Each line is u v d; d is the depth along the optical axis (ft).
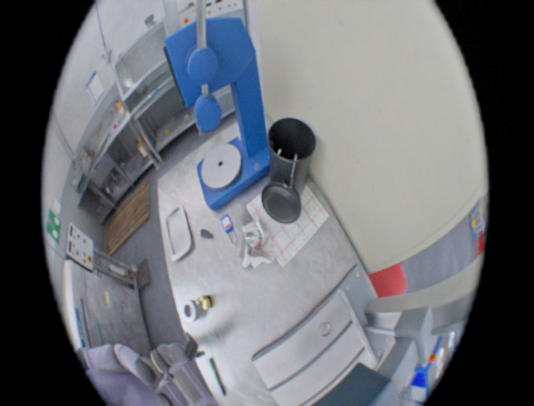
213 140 2.560
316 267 1.614
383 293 1.858
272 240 1.782
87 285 1.155
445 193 0.361
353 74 0.850
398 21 0.270
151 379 0.474
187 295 1.550
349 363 0.988
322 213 1.864
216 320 1.433
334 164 1.567
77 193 2.763
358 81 0.839
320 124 1.520
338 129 1.294
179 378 1.606
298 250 1.708
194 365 2.236
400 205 0.842
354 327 1.152
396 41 0.375
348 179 1.427
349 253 1.625
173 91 6.098
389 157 0.838
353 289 1.355
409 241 0.792
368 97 0.822
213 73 0.896
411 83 0.423
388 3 0.246
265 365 1.107
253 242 1.679
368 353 0.939
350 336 1.118
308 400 0.867
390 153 0.816
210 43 0.868
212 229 1.895
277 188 1.545
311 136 1.471
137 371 0.417
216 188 1.888
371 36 0.529
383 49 0.502
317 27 0.889
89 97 2.090
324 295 1.471
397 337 0.489
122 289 2.801
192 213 2.008
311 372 1.019
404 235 0.846
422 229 0.629
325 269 1.591
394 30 0.340
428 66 0.232
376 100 0.764
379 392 0.209
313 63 1.179
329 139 1.484
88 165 3.268
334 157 1.522
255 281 1.610
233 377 1.128
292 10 0.981
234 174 1.930
